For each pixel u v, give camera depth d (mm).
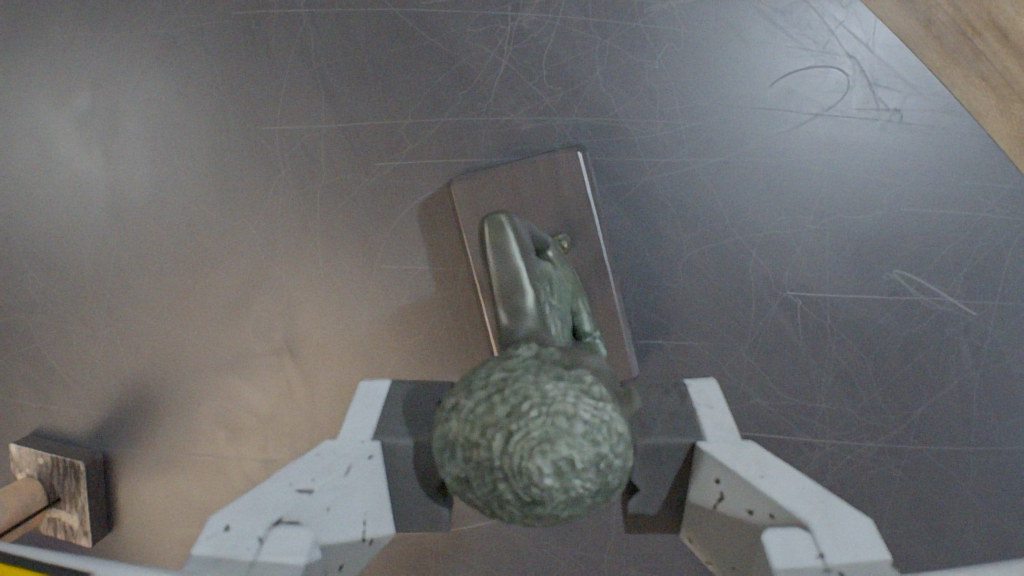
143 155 294
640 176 277
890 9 987
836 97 266
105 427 312
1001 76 980
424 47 278
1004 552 282
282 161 288
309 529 70
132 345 305
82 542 304
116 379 308
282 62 283
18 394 315
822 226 273
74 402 312
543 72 275
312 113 285
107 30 288
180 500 313
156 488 313
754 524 75
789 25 264
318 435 302
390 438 86
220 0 282
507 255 104
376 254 290
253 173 290
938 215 267
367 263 291
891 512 285
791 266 276
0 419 318
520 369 75
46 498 299
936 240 269
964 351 273
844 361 278
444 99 280
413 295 291
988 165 262
